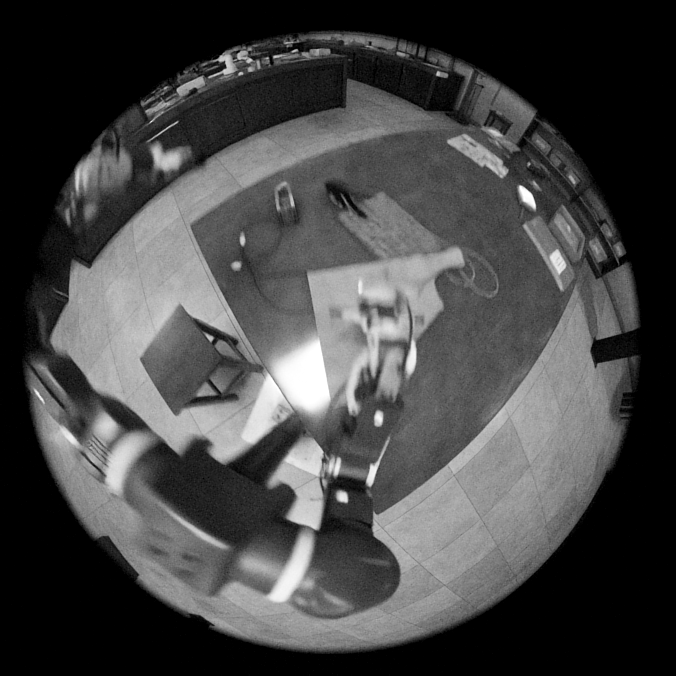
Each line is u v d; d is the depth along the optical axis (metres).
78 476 1.107
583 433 1.200
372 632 0.859
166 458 0.168
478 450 1.249
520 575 0.883
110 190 0.117
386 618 0.924
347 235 0.622
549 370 1.332
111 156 0.090
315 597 0.106
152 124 0.872
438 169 0.689
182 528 0.102
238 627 0.830
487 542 1.080
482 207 0.657
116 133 0.074
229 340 1.218
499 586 0.891
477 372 0.554
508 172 0.724
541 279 0.608
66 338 1.402
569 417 1.247
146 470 0.142
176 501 0.117
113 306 1.447
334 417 0.539
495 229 0.639
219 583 0.095
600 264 1.420
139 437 0.164
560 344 1.369
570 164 1.023
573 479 1.107
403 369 0.288
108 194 0.118
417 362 0.560
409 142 0.723
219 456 1.257
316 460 0.823
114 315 1.431
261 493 0.198
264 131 1.806
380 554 0.159
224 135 1.570
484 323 0.577
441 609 0.902
